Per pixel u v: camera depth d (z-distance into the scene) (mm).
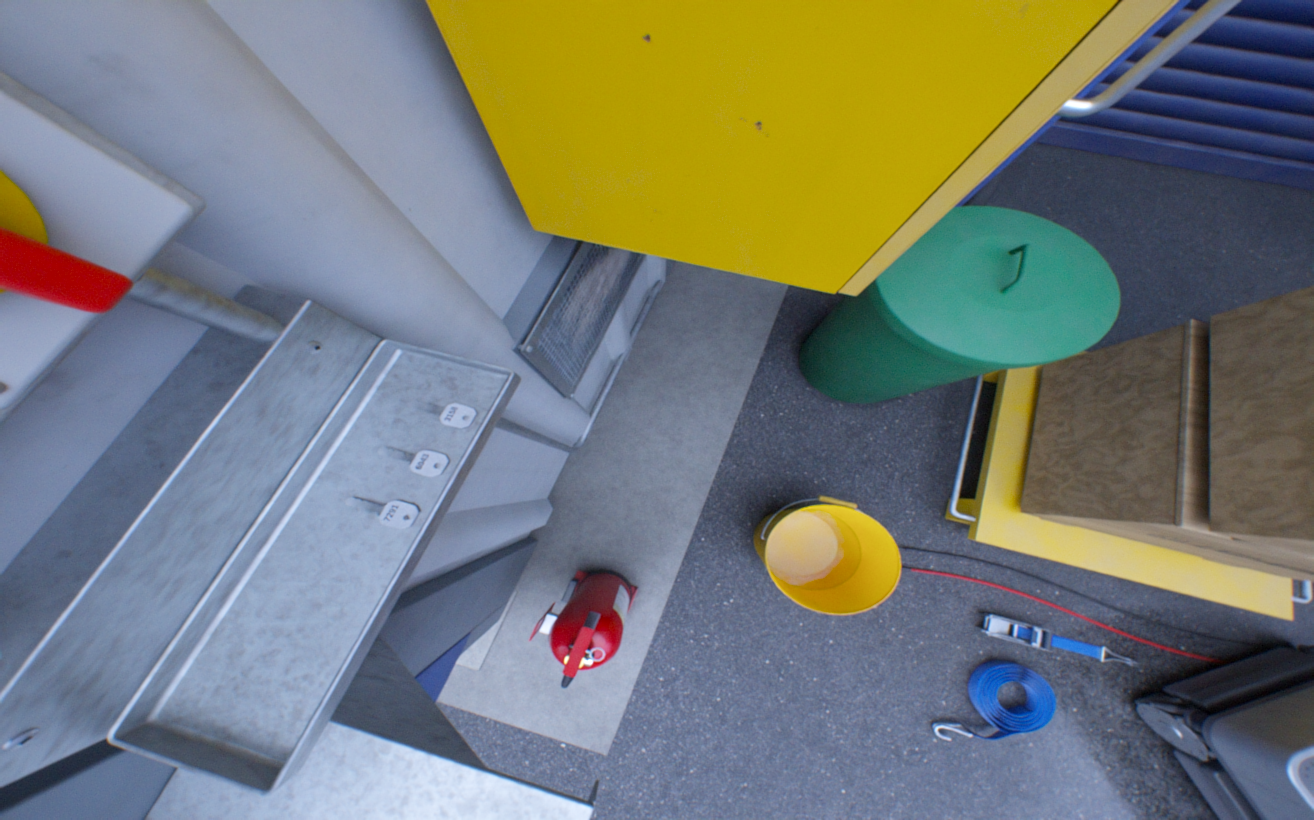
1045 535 1047
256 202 190
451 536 552
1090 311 749
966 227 800
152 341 198
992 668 1042
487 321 419
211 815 264
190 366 210
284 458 246
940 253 777
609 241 409
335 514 261
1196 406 781
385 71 250
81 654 187
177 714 229
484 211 390
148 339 196
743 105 235
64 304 89
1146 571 1020
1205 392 789
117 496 190
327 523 259
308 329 227
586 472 1232
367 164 263
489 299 459
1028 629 1091
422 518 260
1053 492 972
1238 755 843
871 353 928
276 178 194
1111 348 981
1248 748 831
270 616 243
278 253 218
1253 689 951
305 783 269
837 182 270
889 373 957
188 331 210
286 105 192
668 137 269
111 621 193
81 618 181
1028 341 732
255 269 222
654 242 391
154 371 203
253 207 191
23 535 183
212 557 228
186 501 203
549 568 1152
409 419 279
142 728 222
